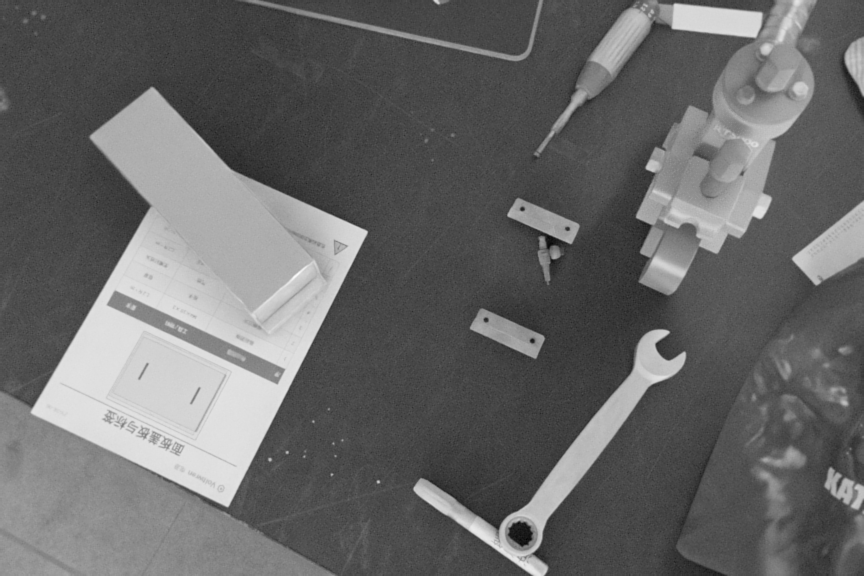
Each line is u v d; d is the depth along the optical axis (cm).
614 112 105.5
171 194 96.5
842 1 108.8
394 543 93.9
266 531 94.3
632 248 101.5
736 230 82.3
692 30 107.8
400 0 108.6
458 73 106.7
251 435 96.4
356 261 101.2
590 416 97.0
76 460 175.5
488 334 97.7
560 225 102.0
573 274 100.8
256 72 106.8
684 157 83.7
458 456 96.0
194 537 172.0
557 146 104.5
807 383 96.9
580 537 94.1
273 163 104.0
